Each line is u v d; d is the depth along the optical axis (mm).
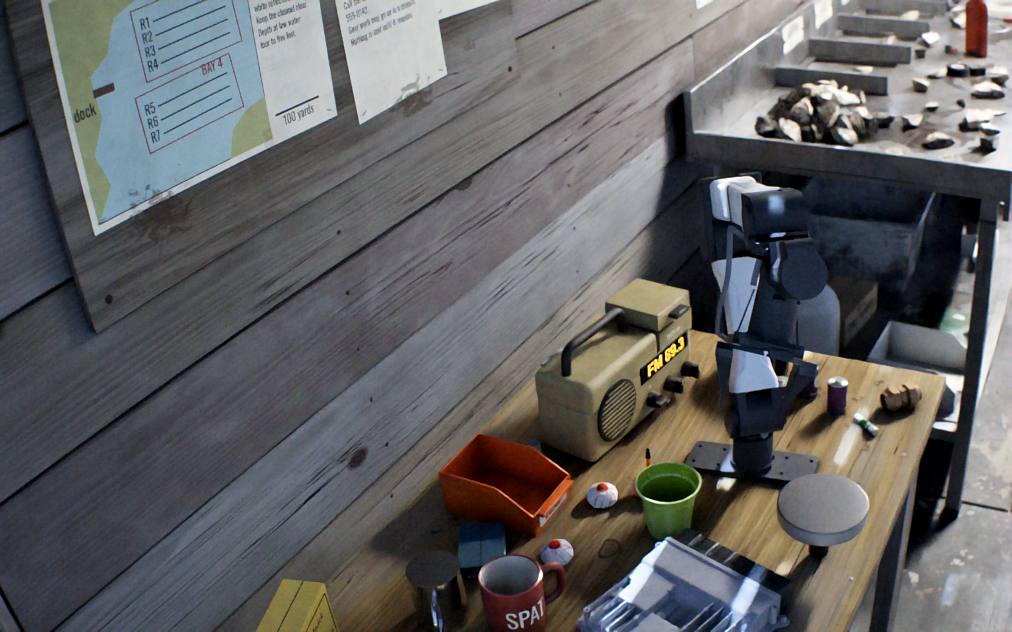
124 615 1188
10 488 1021
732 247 1409
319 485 1486
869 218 3163
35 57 952
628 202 2217
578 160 1996
